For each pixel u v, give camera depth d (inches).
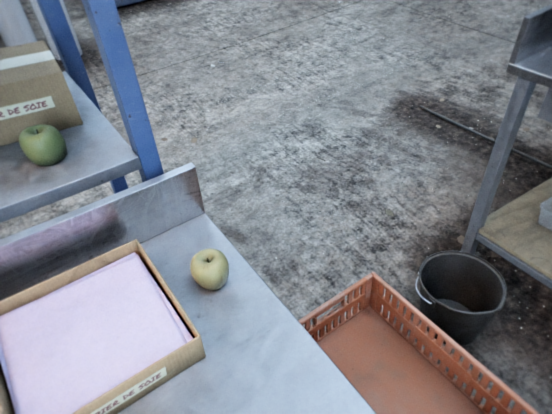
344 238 87.56
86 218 35.37
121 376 29.30
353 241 86.89
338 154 106.88
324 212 93.03
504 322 73.39
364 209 93.06
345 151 107.57
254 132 115.36
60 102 39.77
